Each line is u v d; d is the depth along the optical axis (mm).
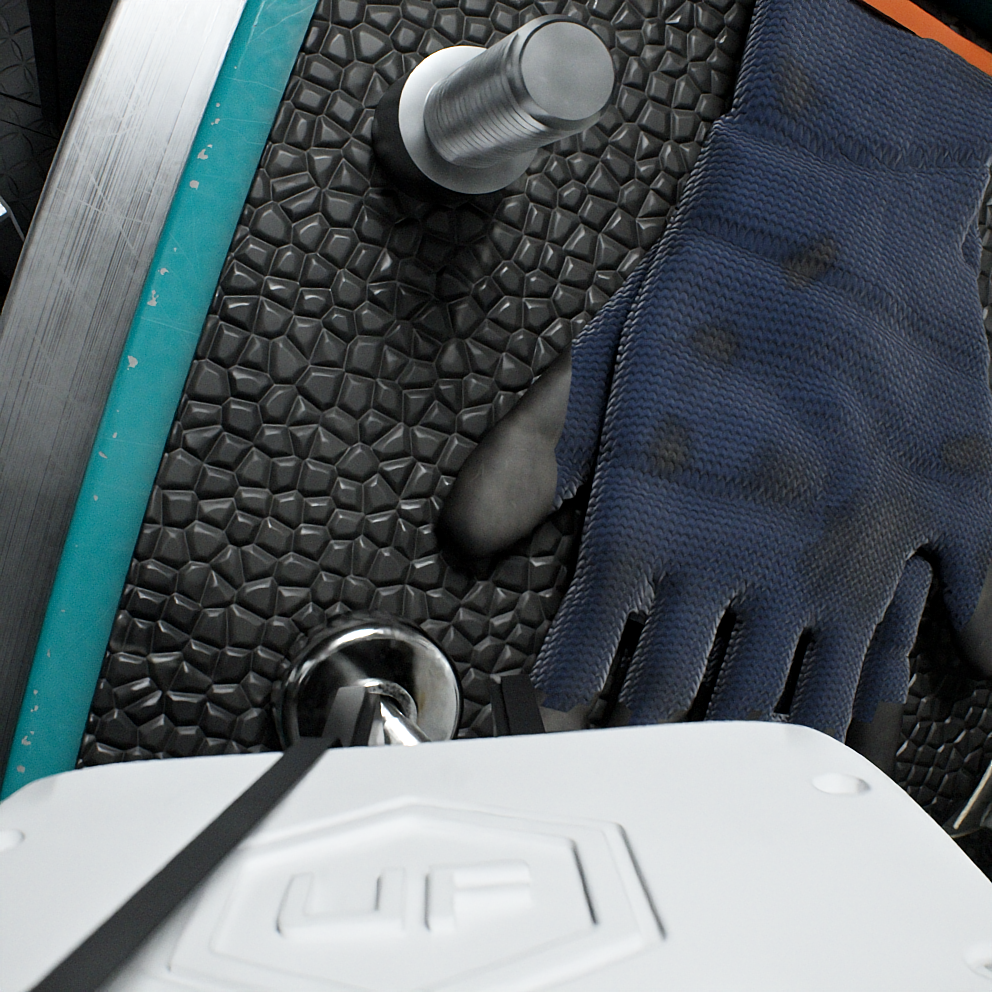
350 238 228
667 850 90
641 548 237
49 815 106
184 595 225
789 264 243
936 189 255
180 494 222
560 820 99
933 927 74
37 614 250
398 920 79
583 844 92
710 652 267
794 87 238
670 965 71
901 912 77
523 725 166
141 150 245
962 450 270
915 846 89
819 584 256
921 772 306
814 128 241
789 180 238
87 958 64
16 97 1065
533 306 245
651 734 121
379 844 97
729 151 235
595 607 234
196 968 73
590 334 243
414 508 240
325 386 230
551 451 242
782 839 91
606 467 236
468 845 95
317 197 224
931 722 305
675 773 108
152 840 98
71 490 249
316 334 228
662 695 242
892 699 283
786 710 276
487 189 216
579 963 72
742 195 235
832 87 242
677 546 240
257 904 85
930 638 300
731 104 256
